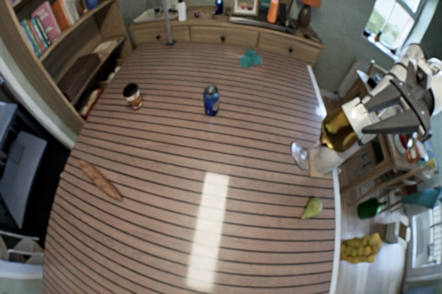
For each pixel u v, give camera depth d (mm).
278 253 455
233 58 918
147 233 483
